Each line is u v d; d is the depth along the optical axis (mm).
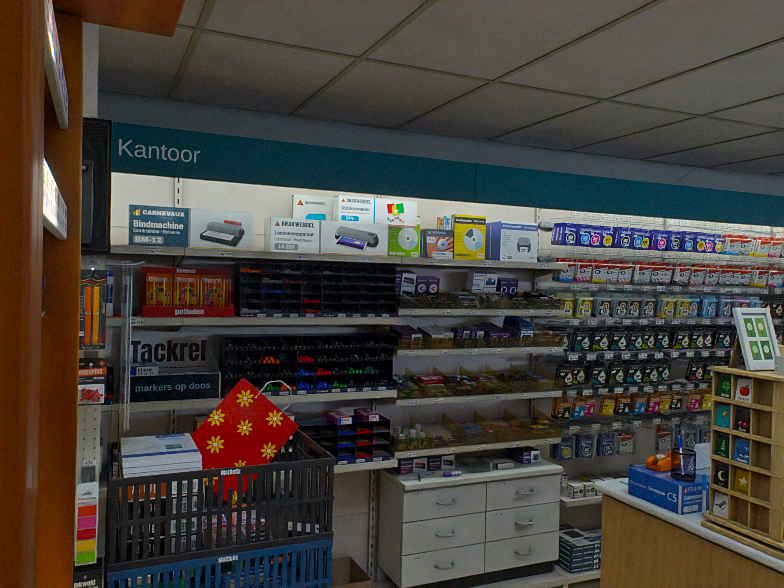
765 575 1968
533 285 4011
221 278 3089
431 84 2847
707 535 2136
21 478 152
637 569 2420
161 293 2982
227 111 3311
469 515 3483
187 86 2983
